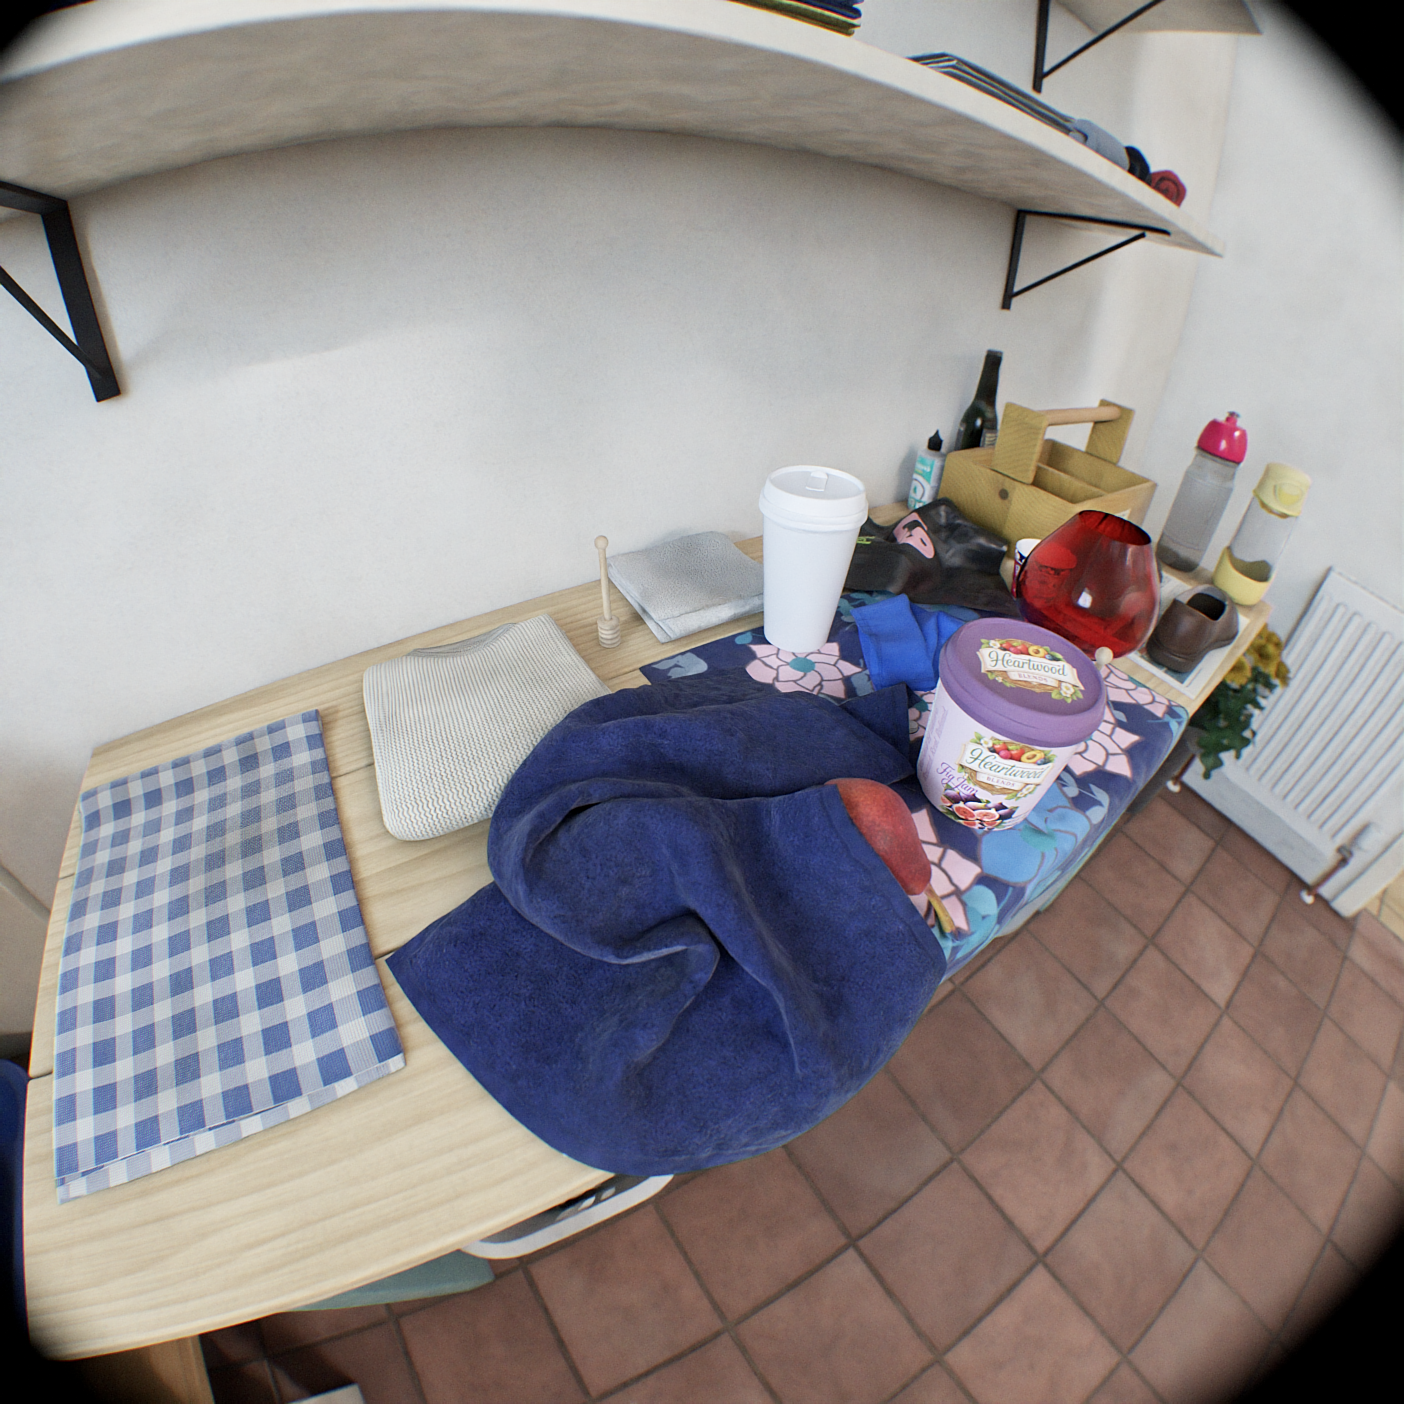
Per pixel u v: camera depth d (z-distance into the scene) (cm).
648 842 31.9
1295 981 89.8
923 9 40.8
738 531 72.1
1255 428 97.4
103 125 15.3
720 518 69.5
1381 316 63.7
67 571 36.1
